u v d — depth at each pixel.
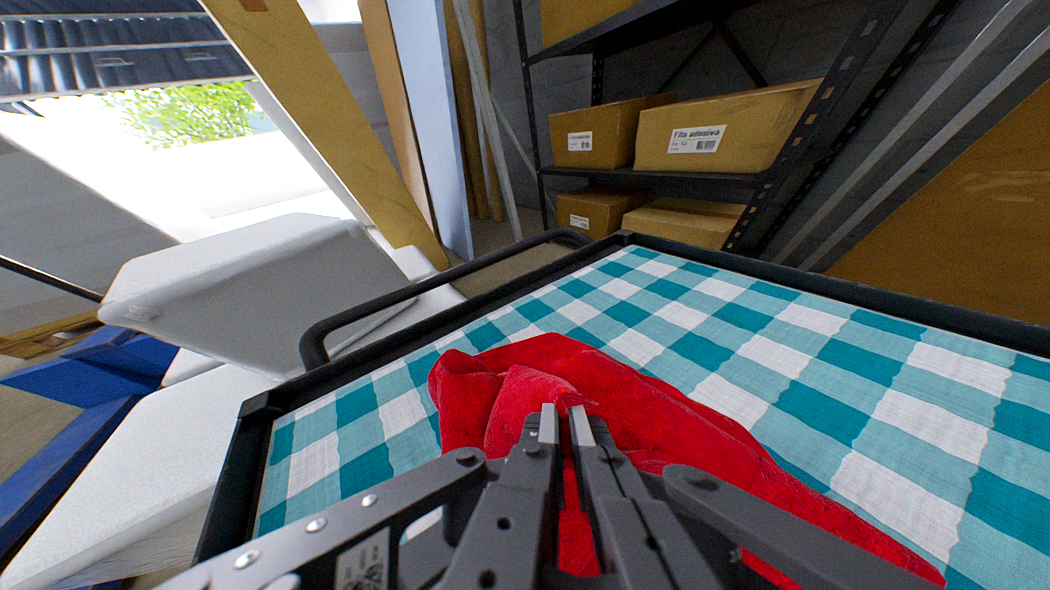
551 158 1.653
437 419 0.185
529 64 0.885
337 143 0.774
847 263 0.728
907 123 0.483
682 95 0.927
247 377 0.486
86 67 3.260
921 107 0.465
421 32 0.918
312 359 0.245
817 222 0.636
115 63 3.367
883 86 0.601
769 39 0.703
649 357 0.199
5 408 1.098
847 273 0.737
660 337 0.213
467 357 0.190
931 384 0.151
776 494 0.113
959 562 0.099
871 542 0.099
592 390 0.156
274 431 0.199
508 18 1.275
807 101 0.534
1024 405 0.136
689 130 0.677
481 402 0.150
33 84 3.010
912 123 0.479
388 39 1.165
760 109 0.557
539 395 0.121
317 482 0.163
